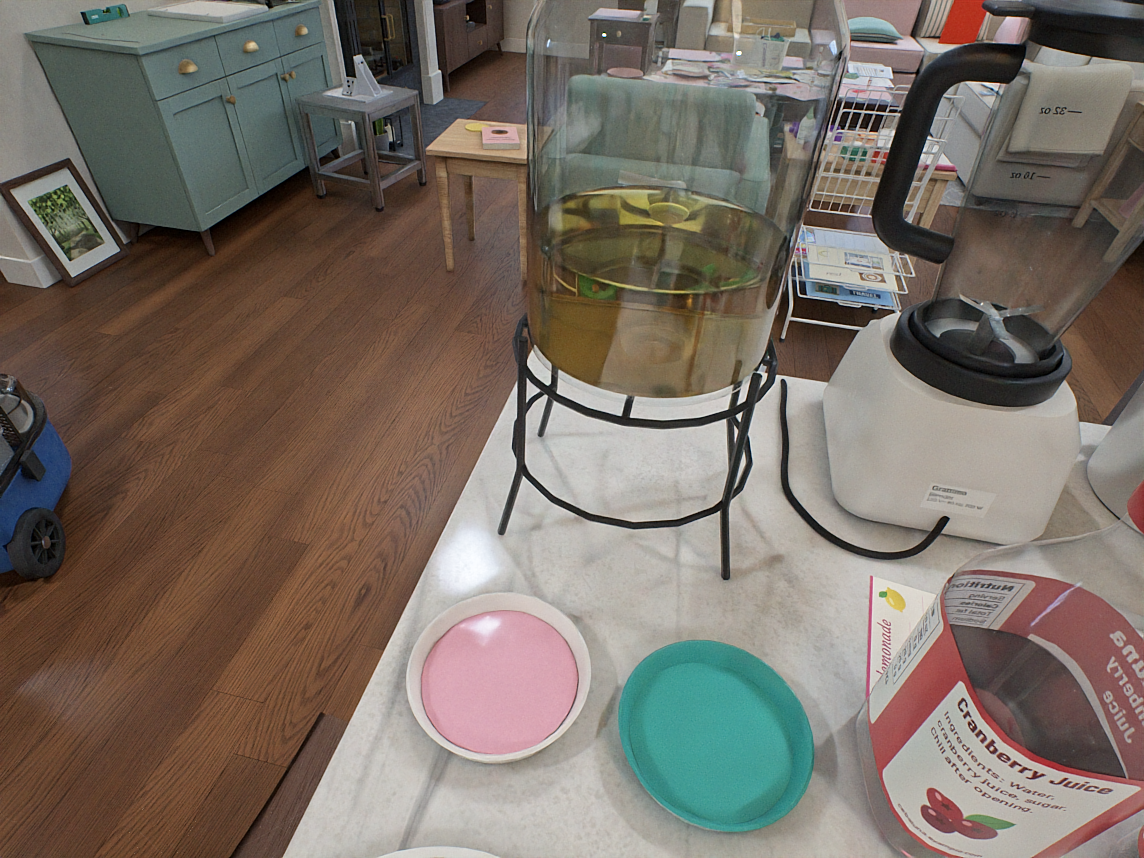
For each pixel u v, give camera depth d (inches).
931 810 13.46
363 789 15.75
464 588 20.25
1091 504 23.98
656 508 23.08
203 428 79.86
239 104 113.56
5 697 54.01
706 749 16.56
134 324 96.78
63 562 64.23
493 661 17.97
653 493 23.63
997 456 20.13
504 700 17.13
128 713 53.24
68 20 101.22
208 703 54.06
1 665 56.07
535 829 15.22
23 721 52.58
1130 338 103.62
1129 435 22.88
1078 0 15.83
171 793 48.85
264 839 24.09
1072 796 11.49
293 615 60.62
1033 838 12.77
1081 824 12.12
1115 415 54.99
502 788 15.88
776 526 22.63
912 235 19.56
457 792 15.77
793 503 23.25
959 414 20.06
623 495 23.51
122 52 93.17
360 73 122.64
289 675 56.15
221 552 65.79
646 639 19.12
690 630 19.40
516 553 21.36
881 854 15.10
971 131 149.32
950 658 12.71
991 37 199.61
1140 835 14.35
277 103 123.58
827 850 15.11
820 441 26.14
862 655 18.95
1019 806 12.06
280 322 98.63
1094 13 14.47
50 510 63.12
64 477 67.14
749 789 15.87
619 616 19.68
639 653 18.77
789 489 23.66
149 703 53.91
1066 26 14.89
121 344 92.76
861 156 95.79
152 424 80.09
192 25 105.31
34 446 62.43
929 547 22.14
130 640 58.13
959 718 12.29
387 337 96.52
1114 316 108.84
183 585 62.67
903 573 21.27
